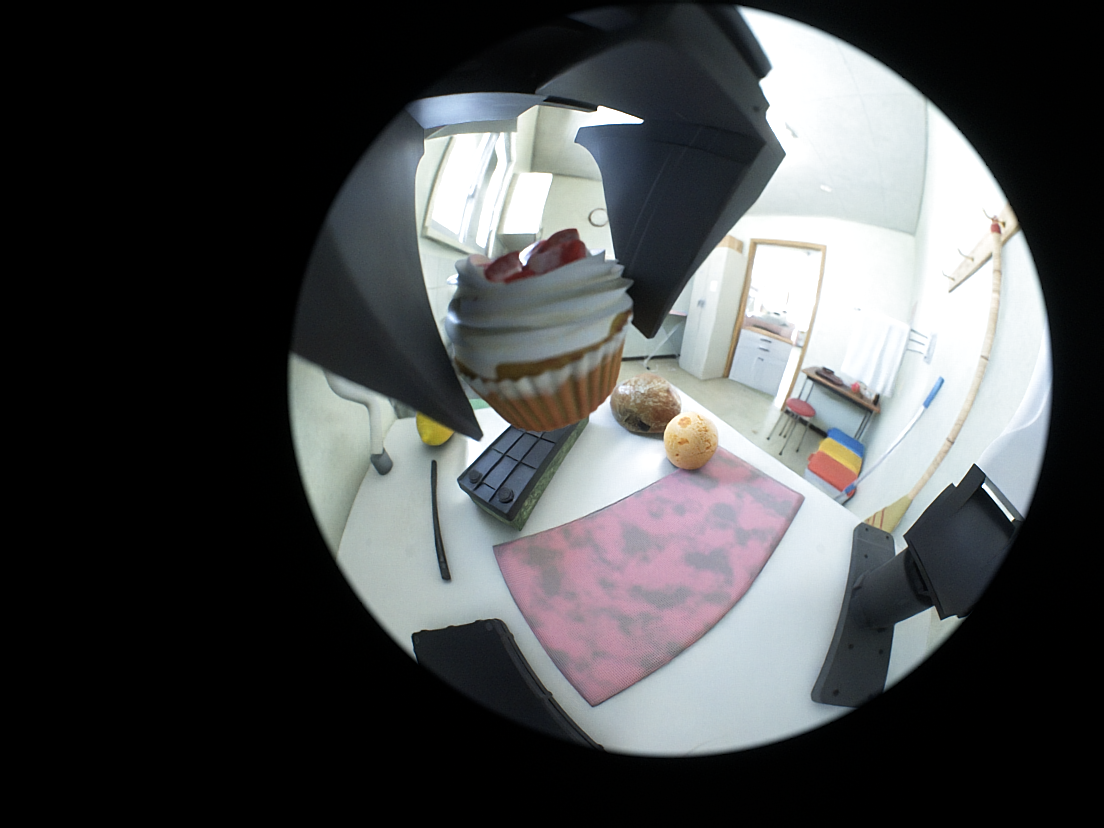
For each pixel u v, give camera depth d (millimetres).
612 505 165
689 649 51
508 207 762
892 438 606
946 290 257
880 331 629
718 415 2126
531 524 121
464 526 85
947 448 132
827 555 113
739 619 72
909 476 281
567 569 95
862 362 732
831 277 1658
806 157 703
